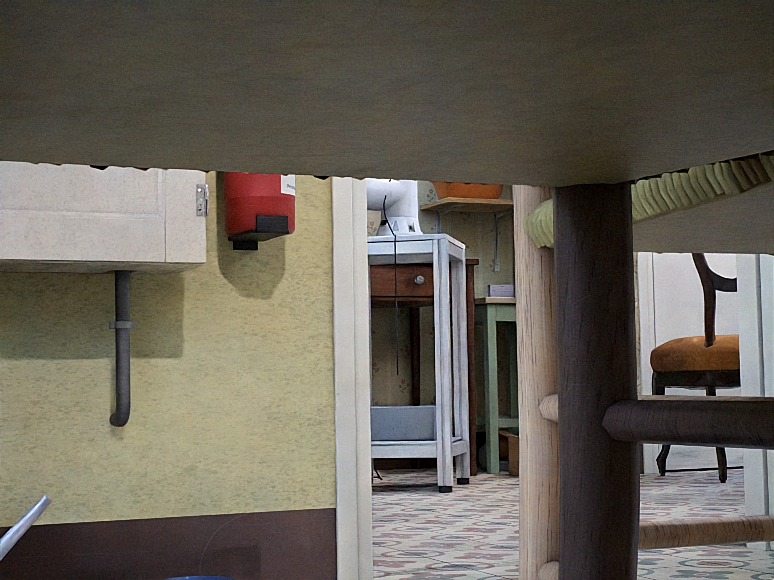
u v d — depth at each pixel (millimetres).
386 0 312
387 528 3081
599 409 605
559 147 515
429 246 4078
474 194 5115
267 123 457
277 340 2172
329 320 2210
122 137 478
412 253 4103
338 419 2195
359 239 2241
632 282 621
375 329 5145
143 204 1921
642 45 358
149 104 422
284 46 352
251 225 2041
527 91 413
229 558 2116
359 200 2246
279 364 2170
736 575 2264
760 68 388
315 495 2179
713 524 957
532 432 906
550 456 902
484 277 5345
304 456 2176
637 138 498
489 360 4819
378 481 4535
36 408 2015
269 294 2172
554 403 881
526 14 326
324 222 2218
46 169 1871
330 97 417
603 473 603
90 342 2054
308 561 2166
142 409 2078
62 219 1868
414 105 431
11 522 1990
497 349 5346
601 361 607
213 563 2105
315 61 370
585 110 444
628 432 592
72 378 2039
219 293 2139
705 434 550
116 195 1907
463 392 4347
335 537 2187
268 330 2167
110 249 1892
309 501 2174
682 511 3350
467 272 4754
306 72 383
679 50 365
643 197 740
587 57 371
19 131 463
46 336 2028
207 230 2139
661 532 942
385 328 5162
